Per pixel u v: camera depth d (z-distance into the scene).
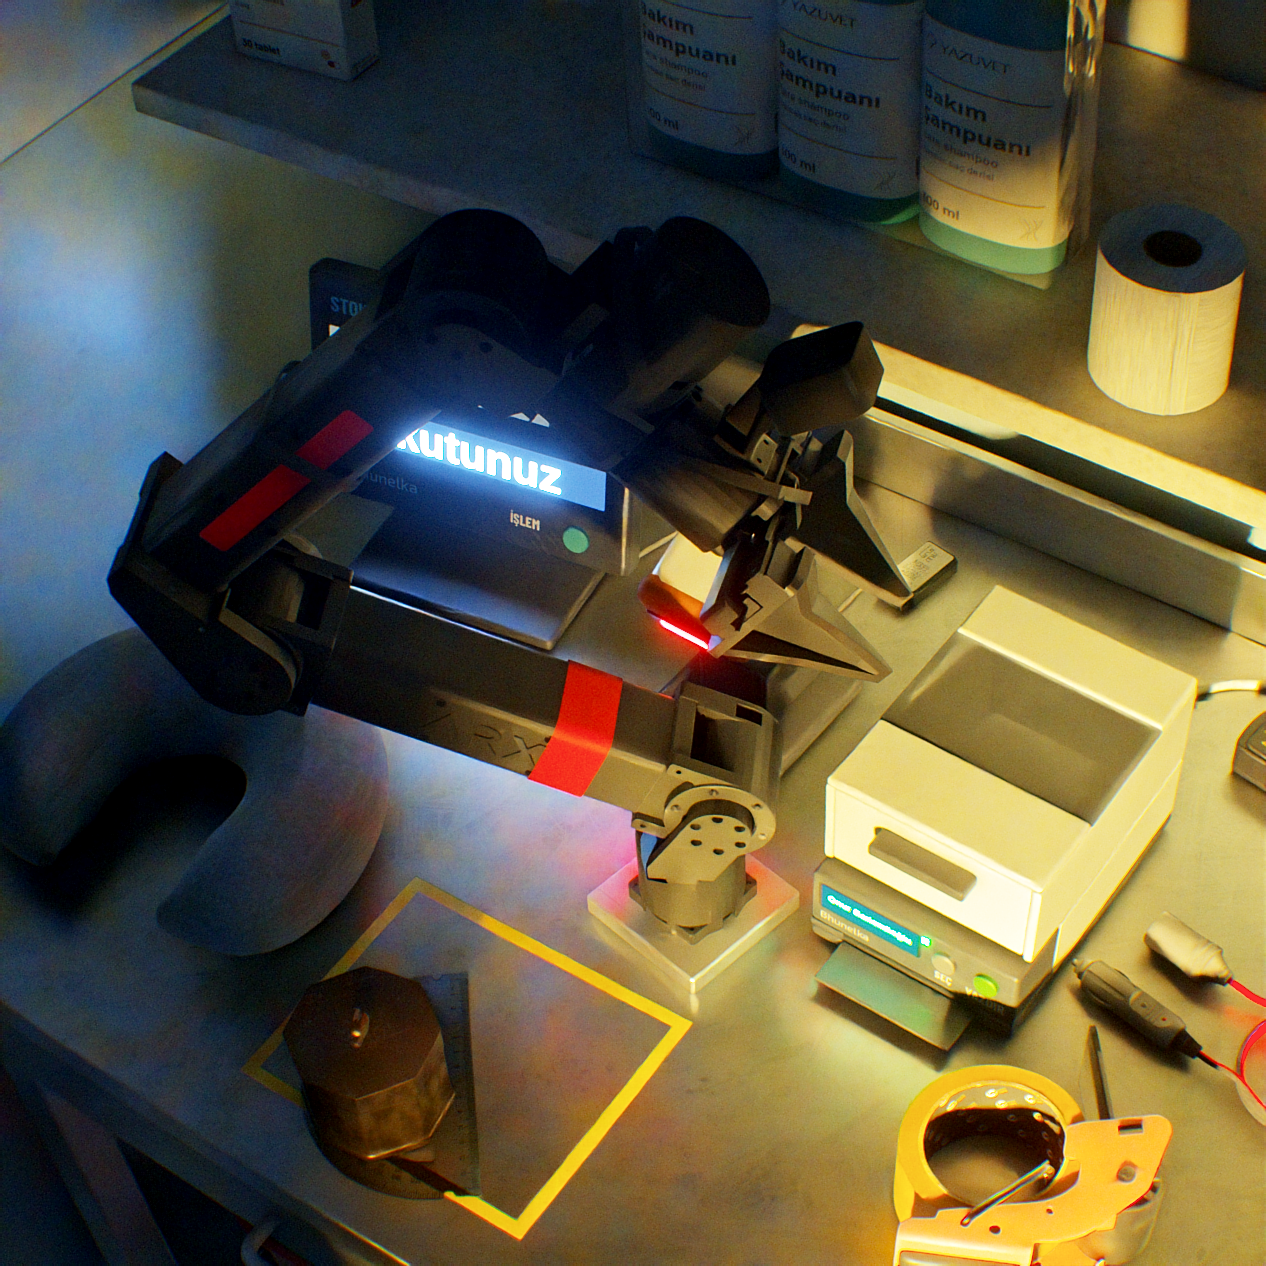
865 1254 1.130
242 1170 1.196
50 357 1.330
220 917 1.236
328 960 1.282
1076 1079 1.197
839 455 1.056
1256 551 1.403
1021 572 1.473
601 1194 1.165
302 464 1.036
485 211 0.989
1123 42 1.216
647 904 1.265
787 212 1.111
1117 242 0.968
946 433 1.505
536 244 0.996
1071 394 1.003
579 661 1.438
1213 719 1.374
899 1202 1.128
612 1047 1.231
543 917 1.297
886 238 1.092
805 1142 1.181
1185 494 0.979
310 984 1.271
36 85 1.226
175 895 1.252
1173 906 1.276
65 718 1.320
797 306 1.057
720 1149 1.181
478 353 0.963
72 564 1.424
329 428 1.022
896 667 1.420
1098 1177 1.085
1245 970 1.240
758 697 1.354
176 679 1.340
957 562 1.469
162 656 1.344
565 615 1.451
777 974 1.260
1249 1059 1.197
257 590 1.132
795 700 1.384
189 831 1.355
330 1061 1.154
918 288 1.063
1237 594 1.400
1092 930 1.268
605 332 0.970
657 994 1.255
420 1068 1.149
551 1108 1.205
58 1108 1.486
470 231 0.978
